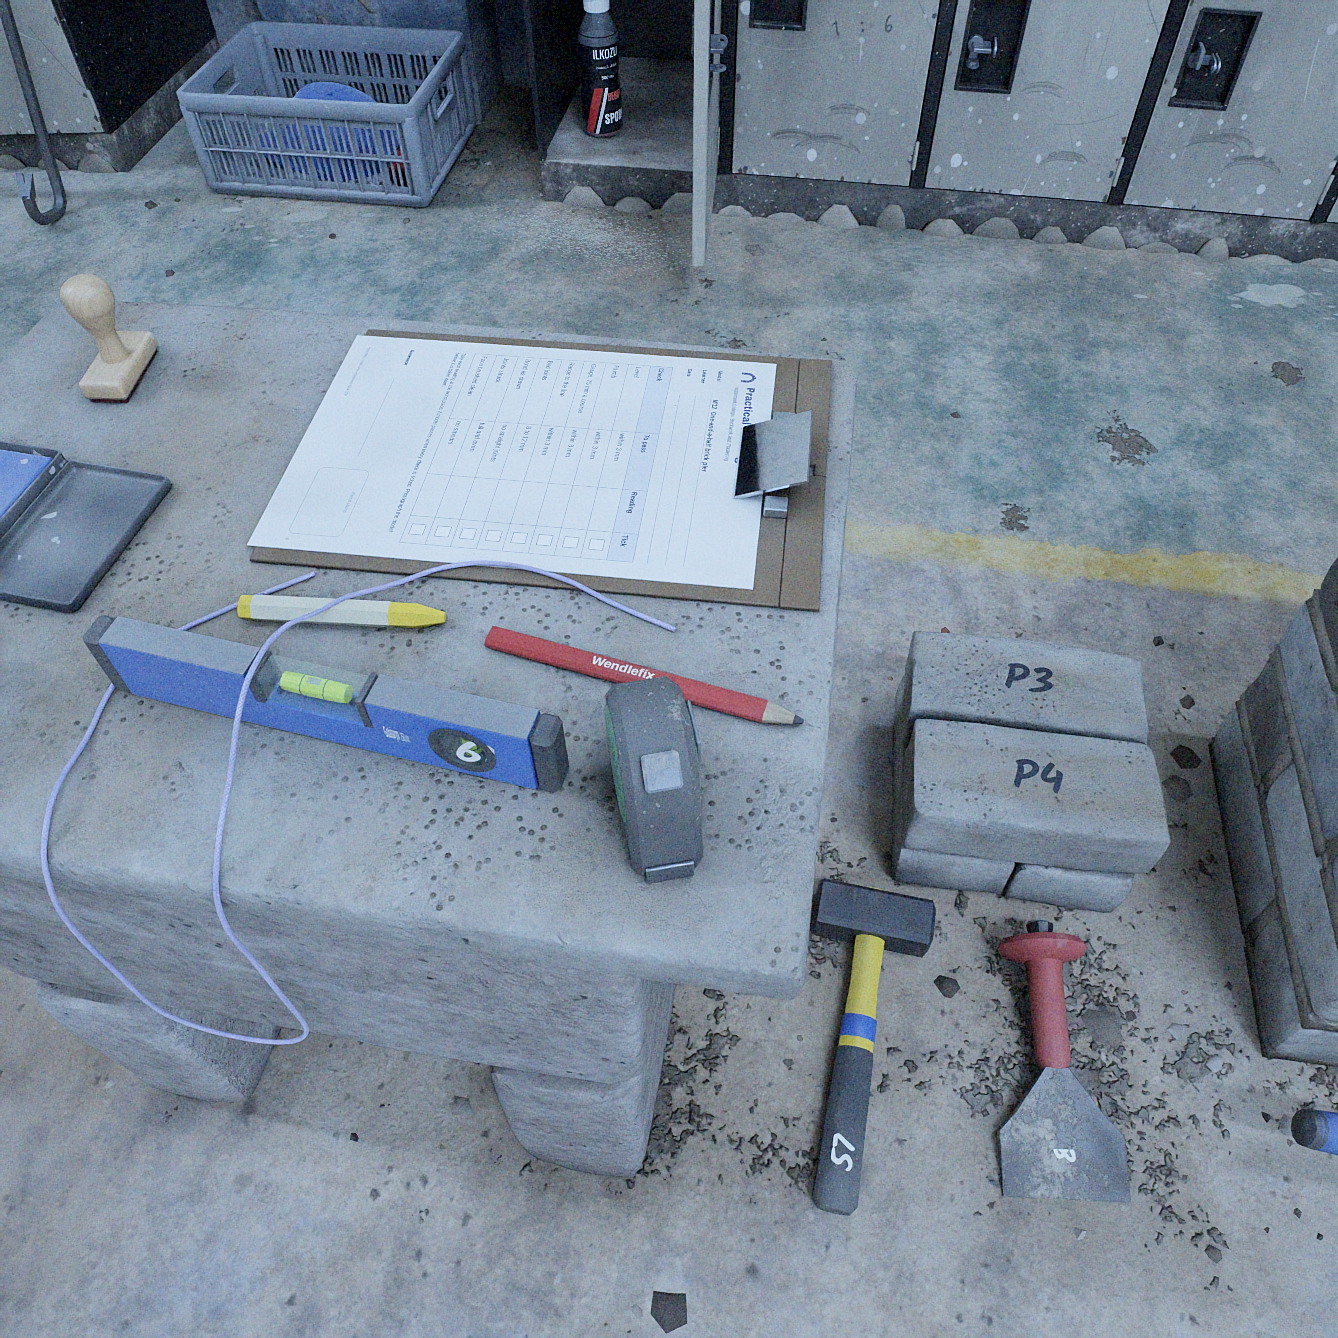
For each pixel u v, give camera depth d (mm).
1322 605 885
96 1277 794
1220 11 1401
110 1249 806
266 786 521
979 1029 909
